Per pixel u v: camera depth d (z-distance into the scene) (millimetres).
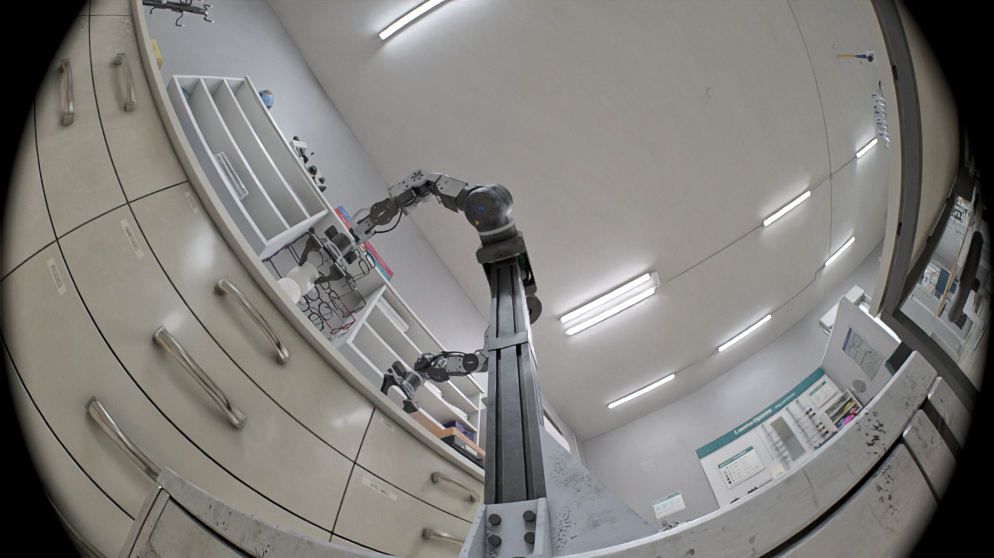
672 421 3817
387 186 2493
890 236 241
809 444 1948
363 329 1207
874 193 2009
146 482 104
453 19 1796
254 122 1007
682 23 1642
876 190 1969
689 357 3588
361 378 522
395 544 372
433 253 2778
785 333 3409
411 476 517
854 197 2159
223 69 911
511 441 273
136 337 170
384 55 1934
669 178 2437
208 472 191
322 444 385
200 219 322
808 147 2007
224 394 254
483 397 2075
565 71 2024
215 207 339
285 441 327
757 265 2855
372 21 1751
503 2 1714
